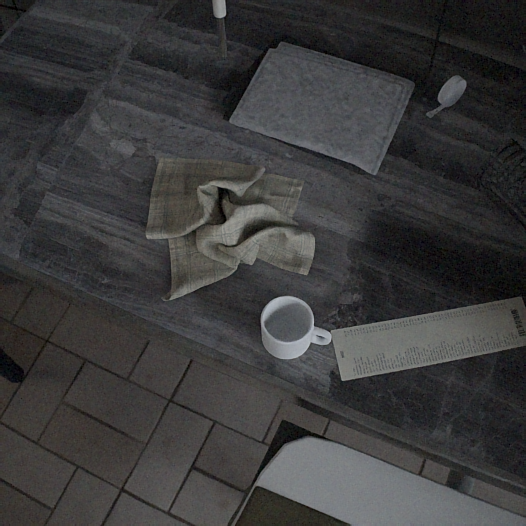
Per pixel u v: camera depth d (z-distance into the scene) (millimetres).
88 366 1678
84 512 1495
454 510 726
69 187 954
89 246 902
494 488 1451
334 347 806
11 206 946
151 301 854
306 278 855
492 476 716
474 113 975
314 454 773
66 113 1028
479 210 888
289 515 739
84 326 1734
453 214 888
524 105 978
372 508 736
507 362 779
